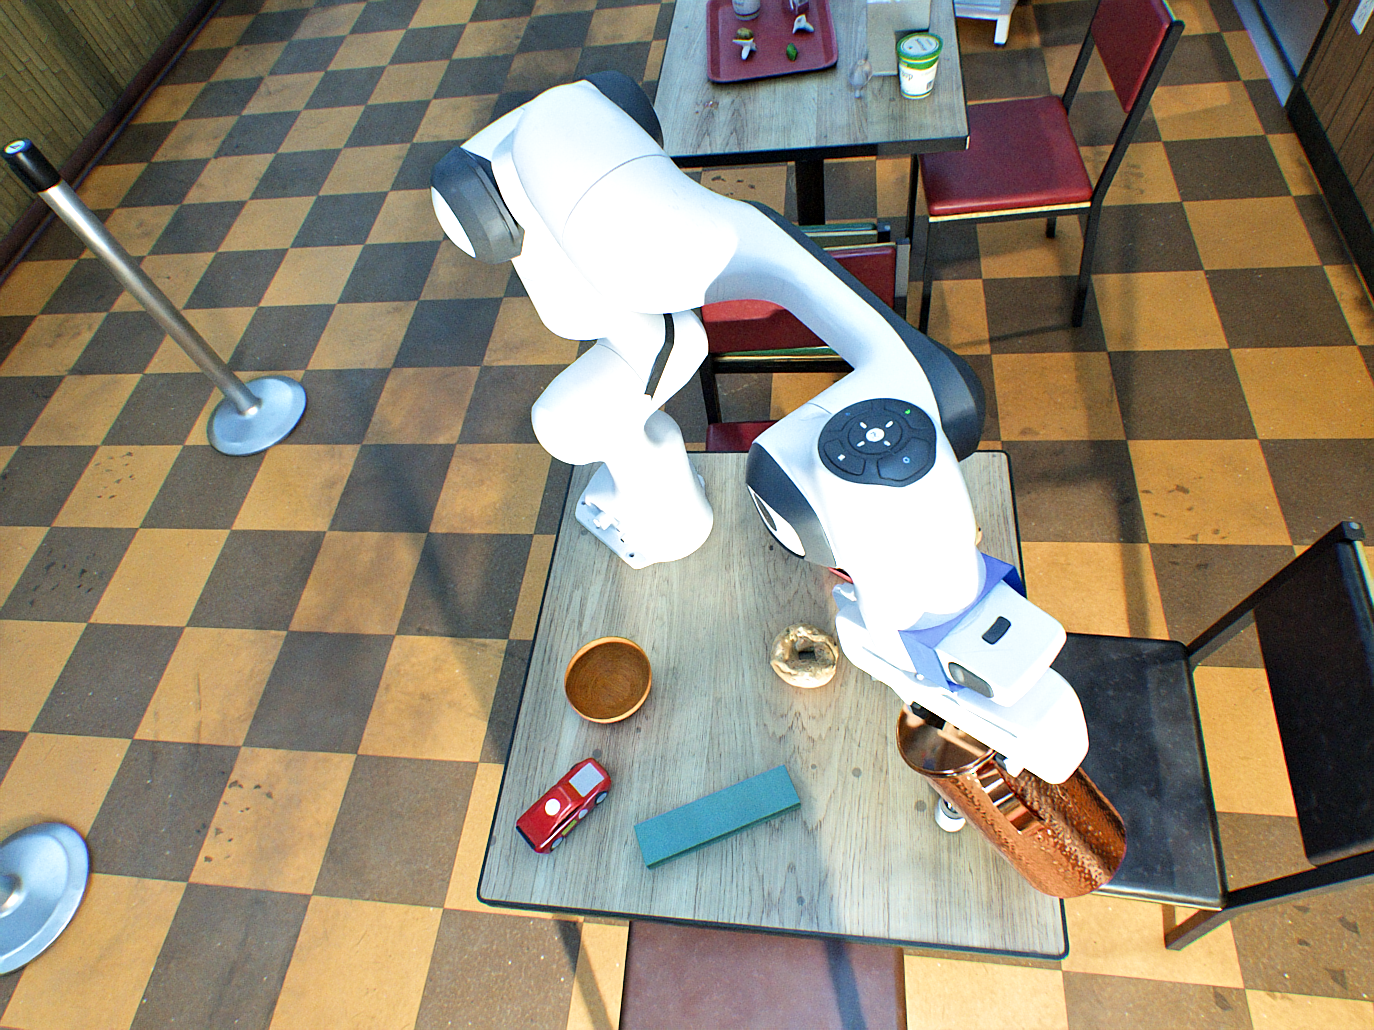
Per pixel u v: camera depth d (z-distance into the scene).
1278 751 1.699
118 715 2.150
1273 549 1.936
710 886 1.024
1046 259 2.547
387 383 2.676
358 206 3.239
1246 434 2.112
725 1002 1.199
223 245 3.228
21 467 2.712
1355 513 1.954
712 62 2.011
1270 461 2.061
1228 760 1.704
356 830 1.893
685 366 1.040
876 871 1.006
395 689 2.074
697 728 1.136
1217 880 1.192
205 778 2.018
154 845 1.944
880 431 0.495
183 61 4.142
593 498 1.288
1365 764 0.959
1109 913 1.588
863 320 0.610
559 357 2.626
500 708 2.005
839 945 1.217
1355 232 2.360
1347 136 2.405
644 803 1.091
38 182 1.936
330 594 2.260
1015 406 2.265
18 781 2.088
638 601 1.256
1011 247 2.597
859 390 0.584
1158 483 2.073
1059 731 0.555
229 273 3.123
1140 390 2.233
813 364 1.905
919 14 1.782
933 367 0.580
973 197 2.058
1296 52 2.796
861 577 0.529
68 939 1.854
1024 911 0.960
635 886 1.037
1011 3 3.053
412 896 1.796
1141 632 1.875
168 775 2.037
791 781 1.054
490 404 2.559
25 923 1.853
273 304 2.983
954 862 0.999
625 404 1.000
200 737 2.081
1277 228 2.477
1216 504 2.019
